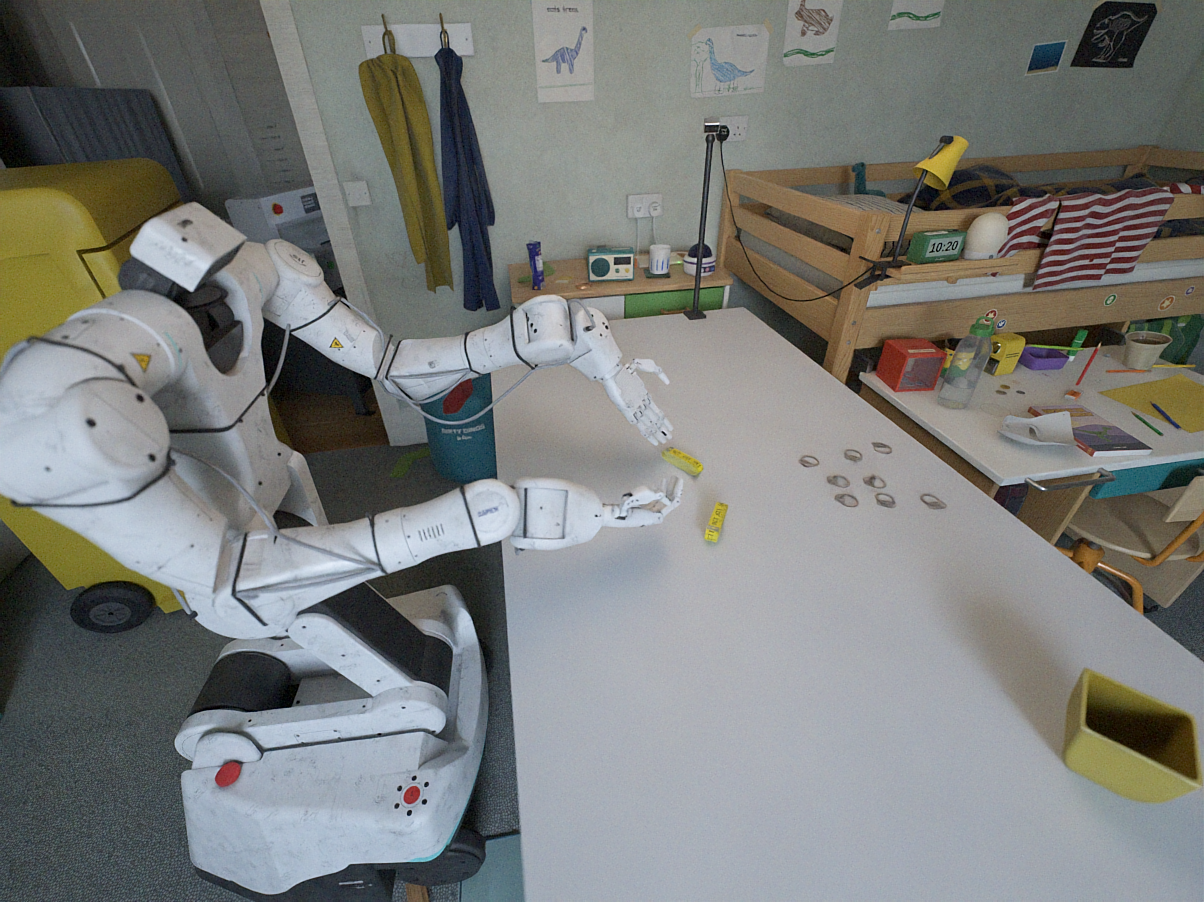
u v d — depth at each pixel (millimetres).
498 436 1159
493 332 906
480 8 1735
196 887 1143
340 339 903
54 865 1185
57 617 1768
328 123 1841
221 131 3264
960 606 746
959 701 632
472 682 1179
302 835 940
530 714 636
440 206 1956
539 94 1890
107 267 1224
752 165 2140
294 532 667
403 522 671
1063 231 1420
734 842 522
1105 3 2016
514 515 677
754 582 794
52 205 1134
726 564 826
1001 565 806
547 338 851
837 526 888
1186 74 2213
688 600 770
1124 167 2398
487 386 2101
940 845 514
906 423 1383
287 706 1187
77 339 479
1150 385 1410
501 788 1286
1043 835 518
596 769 582
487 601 1764
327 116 1829
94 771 1351
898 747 591
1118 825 523
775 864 506
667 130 2020
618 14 1801
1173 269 1591
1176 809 532
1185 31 2119
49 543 1511
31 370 446
